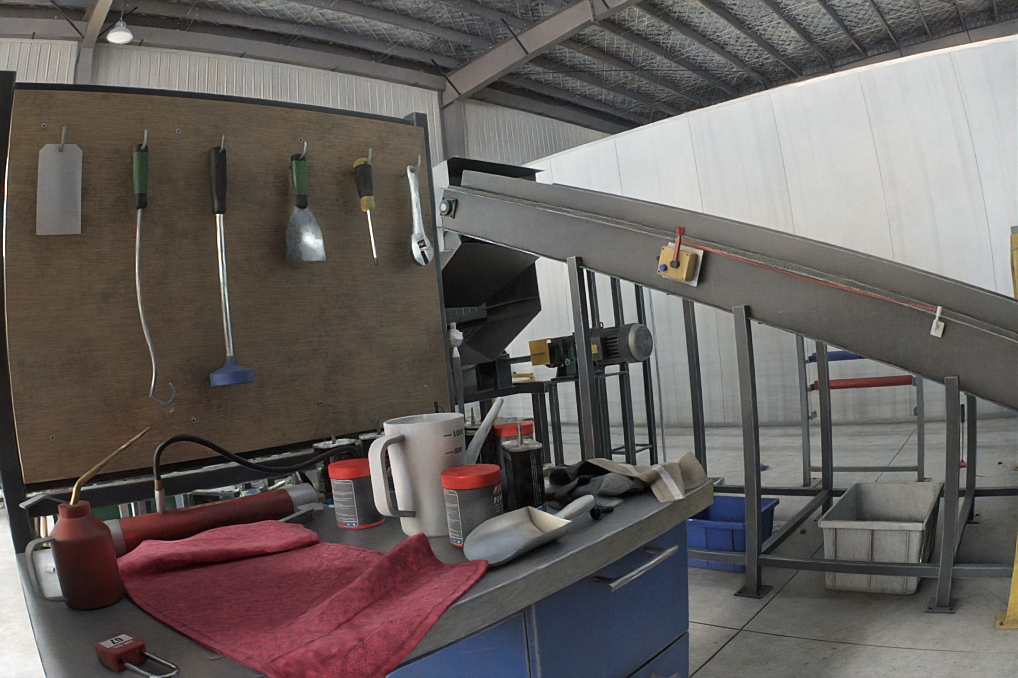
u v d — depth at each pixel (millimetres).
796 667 1662
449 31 14506
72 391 858
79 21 9979
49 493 963
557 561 724
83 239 885
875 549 2009
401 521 892
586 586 819
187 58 11991
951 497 1727
